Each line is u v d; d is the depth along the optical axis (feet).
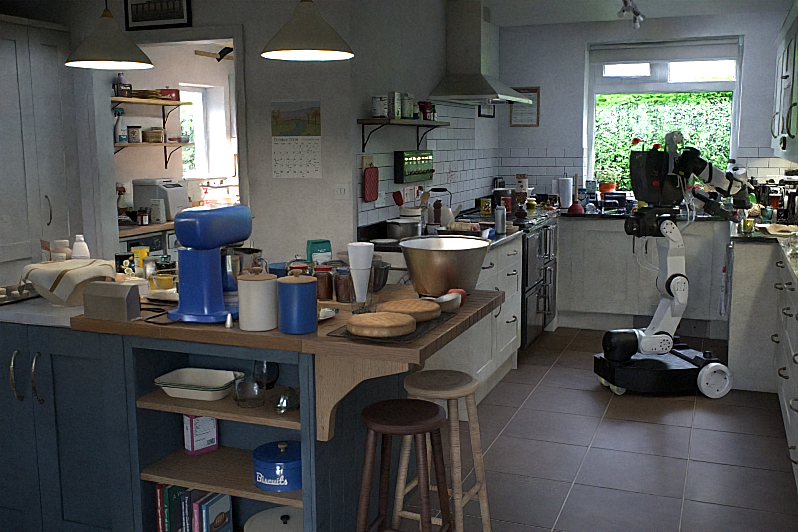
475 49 18.089
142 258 11.321
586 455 12.541
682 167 14.441
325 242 10.181
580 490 11.293
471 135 20.367
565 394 15.550
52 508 9.060
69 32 15.795
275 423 7.843
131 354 8.347
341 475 8.294
